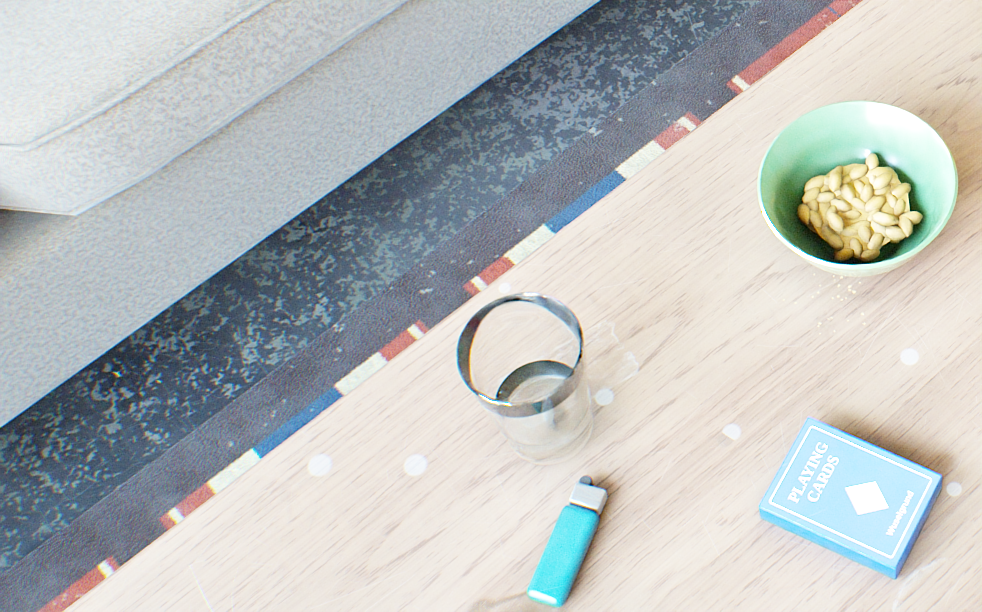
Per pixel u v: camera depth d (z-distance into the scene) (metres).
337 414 1.141
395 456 1.125
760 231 1.221
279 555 1.088
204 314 1.658
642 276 1.200
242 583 1.077
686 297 1.192
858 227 1.192
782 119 1.272
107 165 1.330
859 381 1.159
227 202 1.477
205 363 1.630
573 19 1.855
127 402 1.607
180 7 1.319
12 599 1.498
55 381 1.453
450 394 1.150
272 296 1.670
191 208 1.449
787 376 1.161
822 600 1.078
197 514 1.101
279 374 1.620
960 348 1.174
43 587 1.505
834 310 1.188
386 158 1.757
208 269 1.510
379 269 1.688
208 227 1.478
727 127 1.268
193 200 1.445
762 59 1.824
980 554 1.095
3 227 1.359
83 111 1.287
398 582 1.080
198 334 1.647
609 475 1.121
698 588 1.081
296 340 1.645
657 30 1.849
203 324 1.652
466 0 1.546
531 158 1.760
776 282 1.199
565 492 1.114
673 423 1.141
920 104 1.281
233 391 1.615
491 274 1.681
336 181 1.565
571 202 1.726
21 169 1.289
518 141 1.770
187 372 1.625
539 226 1.711
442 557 1.089
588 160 1.753
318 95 1.480
